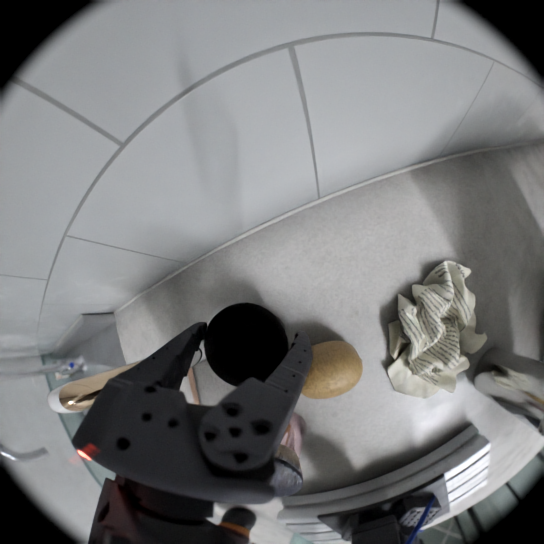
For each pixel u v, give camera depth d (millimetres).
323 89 52
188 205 102
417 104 58
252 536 122
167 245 134
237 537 75
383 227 137
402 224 133
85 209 59
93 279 120
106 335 236
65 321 162
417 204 129
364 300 137
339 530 64
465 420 88
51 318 129
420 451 98
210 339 94
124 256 117
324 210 153
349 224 146
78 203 53
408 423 111
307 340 100
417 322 109
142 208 85
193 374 174
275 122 67
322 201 153
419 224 128
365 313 136
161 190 80
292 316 152
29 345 151
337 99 58
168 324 189
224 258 175
